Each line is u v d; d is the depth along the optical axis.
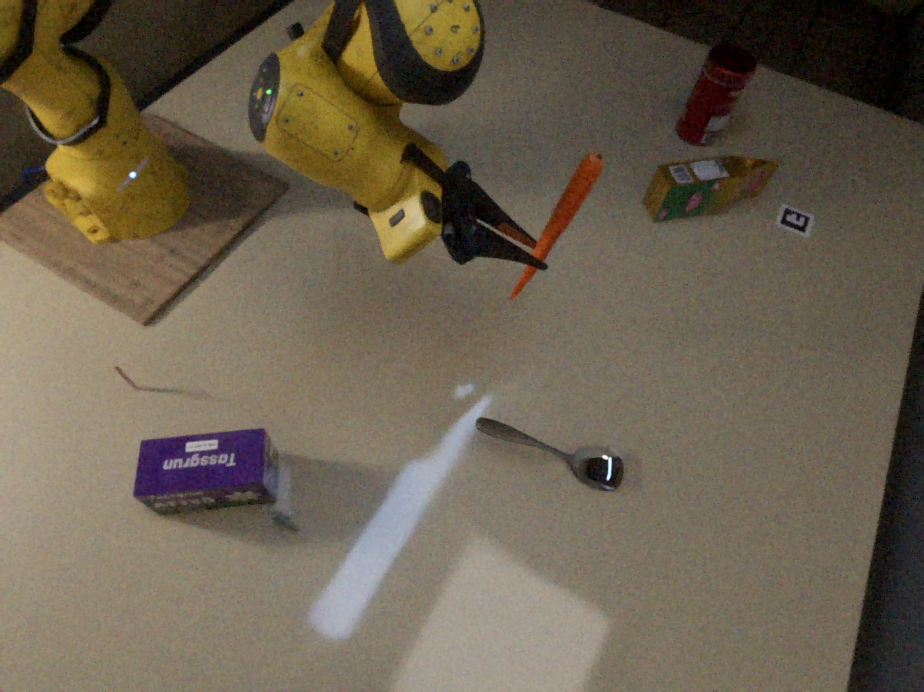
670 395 0.817
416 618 0.655
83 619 0.635
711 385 0.829
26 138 1.488
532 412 0.791
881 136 1.132
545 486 0.740
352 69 0.494
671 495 0.744
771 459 0.777
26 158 1.510
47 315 0.823
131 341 0.810
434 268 0.906
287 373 0.799
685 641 0.659
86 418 0.750
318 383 0.794
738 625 0.671
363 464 0.741
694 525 0.726
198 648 0.627
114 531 0.683
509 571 0.686
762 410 0.813
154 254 0.875
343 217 0.947
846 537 0.730
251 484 0.644
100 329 0.817
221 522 0.695
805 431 0.801
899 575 1.011
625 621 0.666
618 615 0.668
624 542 0.711
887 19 2.861
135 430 0.746
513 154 1.046
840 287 0.934
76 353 0.796
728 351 0.860
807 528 0.733
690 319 0.885
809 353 0.866
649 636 0.659
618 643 0.654
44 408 0.754
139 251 0.876
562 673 0.636
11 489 0.700
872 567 1.092
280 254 0.902
